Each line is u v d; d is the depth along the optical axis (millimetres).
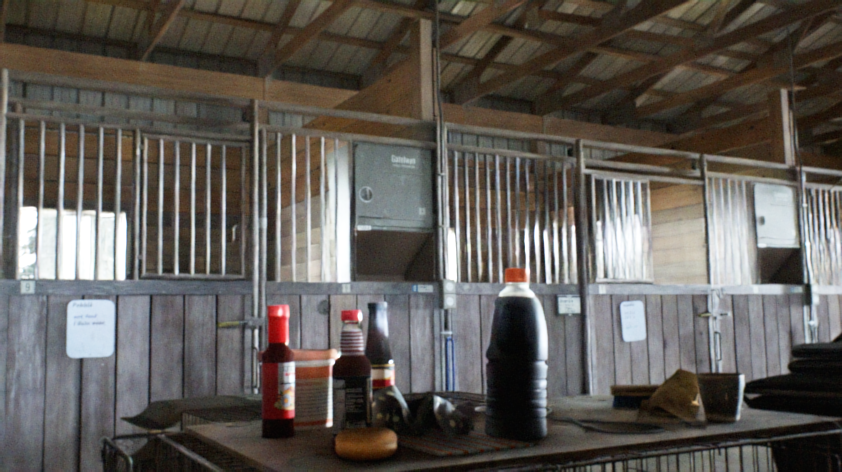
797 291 6876
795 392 2955
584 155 10823
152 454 2553
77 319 3997
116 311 4110
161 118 4366
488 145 10054
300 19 8125
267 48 8306
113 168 7604
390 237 5071
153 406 2665
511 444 1292
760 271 6981
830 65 10781
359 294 4844
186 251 7864
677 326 6052
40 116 4015
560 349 5561
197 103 8304
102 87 4235
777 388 3270
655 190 8505
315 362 1565
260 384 4492
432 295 5100
